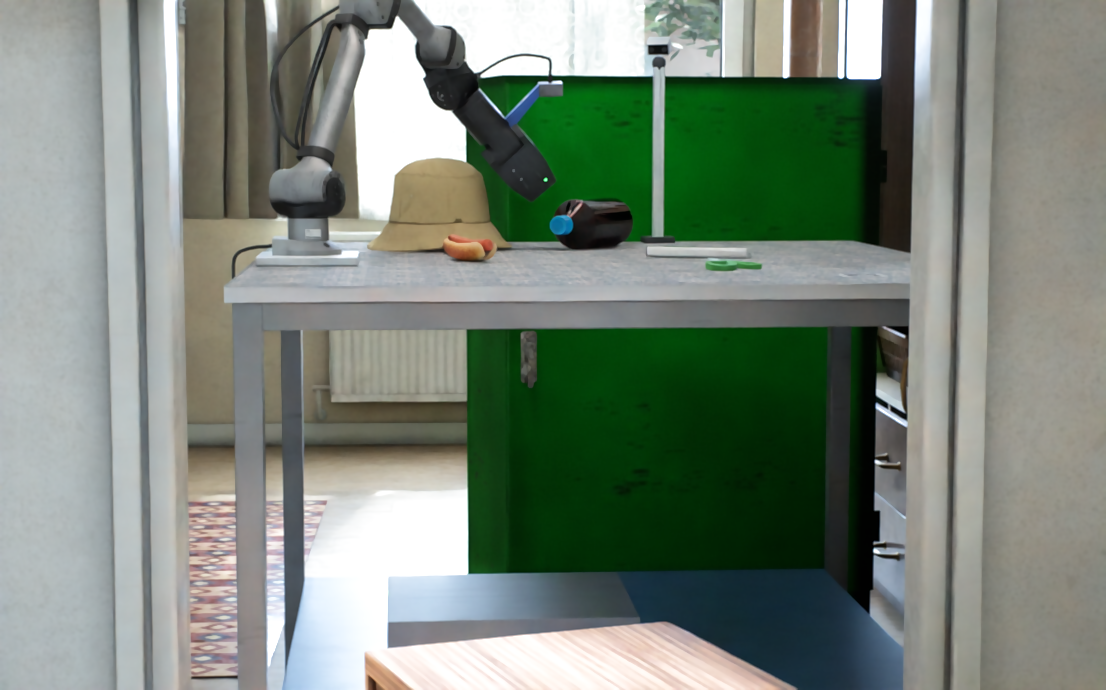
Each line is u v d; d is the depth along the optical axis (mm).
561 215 3606
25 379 2395
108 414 2404
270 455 6930
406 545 5390
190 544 5383
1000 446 2465
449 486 6307
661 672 2252
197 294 7089
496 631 3119
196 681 4046
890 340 4887
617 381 4177
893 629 4473
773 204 4228
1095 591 2491
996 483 2470
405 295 2731
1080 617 2493
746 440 4268
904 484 4349
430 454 6950
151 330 2378
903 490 4359
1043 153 2428
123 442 2373
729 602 3723
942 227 2413
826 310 2790
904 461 4348
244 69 6704
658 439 4214
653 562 4240
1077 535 2482
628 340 4174
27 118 2362
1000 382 2456
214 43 6678
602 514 4199
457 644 2376
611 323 2768
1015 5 2407
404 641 3110
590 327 2766
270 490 6238
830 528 3973
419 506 5963
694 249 3379
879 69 5060
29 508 2412
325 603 3716
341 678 3200
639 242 3899
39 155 2367
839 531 3975
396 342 7018
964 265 2402
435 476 6494
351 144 6798
